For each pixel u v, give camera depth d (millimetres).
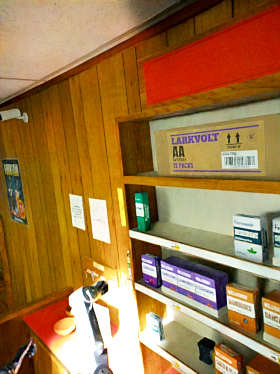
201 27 1051
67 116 1873
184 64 1088
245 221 855
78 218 1975
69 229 2110
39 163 2328
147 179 1119
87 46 1377
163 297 1156
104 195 1695
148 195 1318
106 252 1775
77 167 1883
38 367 1961
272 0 841
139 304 1312
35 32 1180
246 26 901
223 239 1041
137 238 1224
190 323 1308
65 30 1180
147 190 1314
